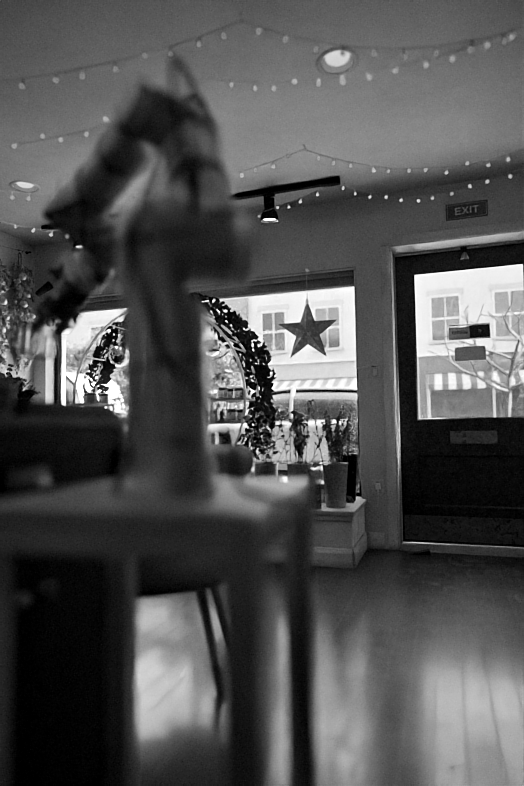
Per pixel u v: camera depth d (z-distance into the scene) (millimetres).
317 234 3873
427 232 3610
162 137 1020
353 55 2327
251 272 799
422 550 3452
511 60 2379
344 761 1334
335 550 3174
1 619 646
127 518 589
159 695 1677
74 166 3279
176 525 575
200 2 2029
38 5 2032
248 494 714
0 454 881
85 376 4292
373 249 3738
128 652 945
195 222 755
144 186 3565
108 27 2148
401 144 3079
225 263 777
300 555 879
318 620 2303
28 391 3568
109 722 941
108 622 951
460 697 1637
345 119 2819
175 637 2139
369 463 3675
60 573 1019
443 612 2378
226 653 555
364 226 3766
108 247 1306
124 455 749
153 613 2420
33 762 928
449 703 1603
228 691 553
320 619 2314
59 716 1004
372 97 2633
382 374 3676
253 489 770
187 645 2059
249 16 2102
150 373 729
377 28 2175
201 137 925
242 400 3551
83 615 1078
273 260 3971
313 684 888
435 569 3083
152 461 719
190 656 1960
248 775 544
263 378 3742
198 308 762
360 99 2648
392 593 2656
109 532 595
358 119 2821
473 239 3572
